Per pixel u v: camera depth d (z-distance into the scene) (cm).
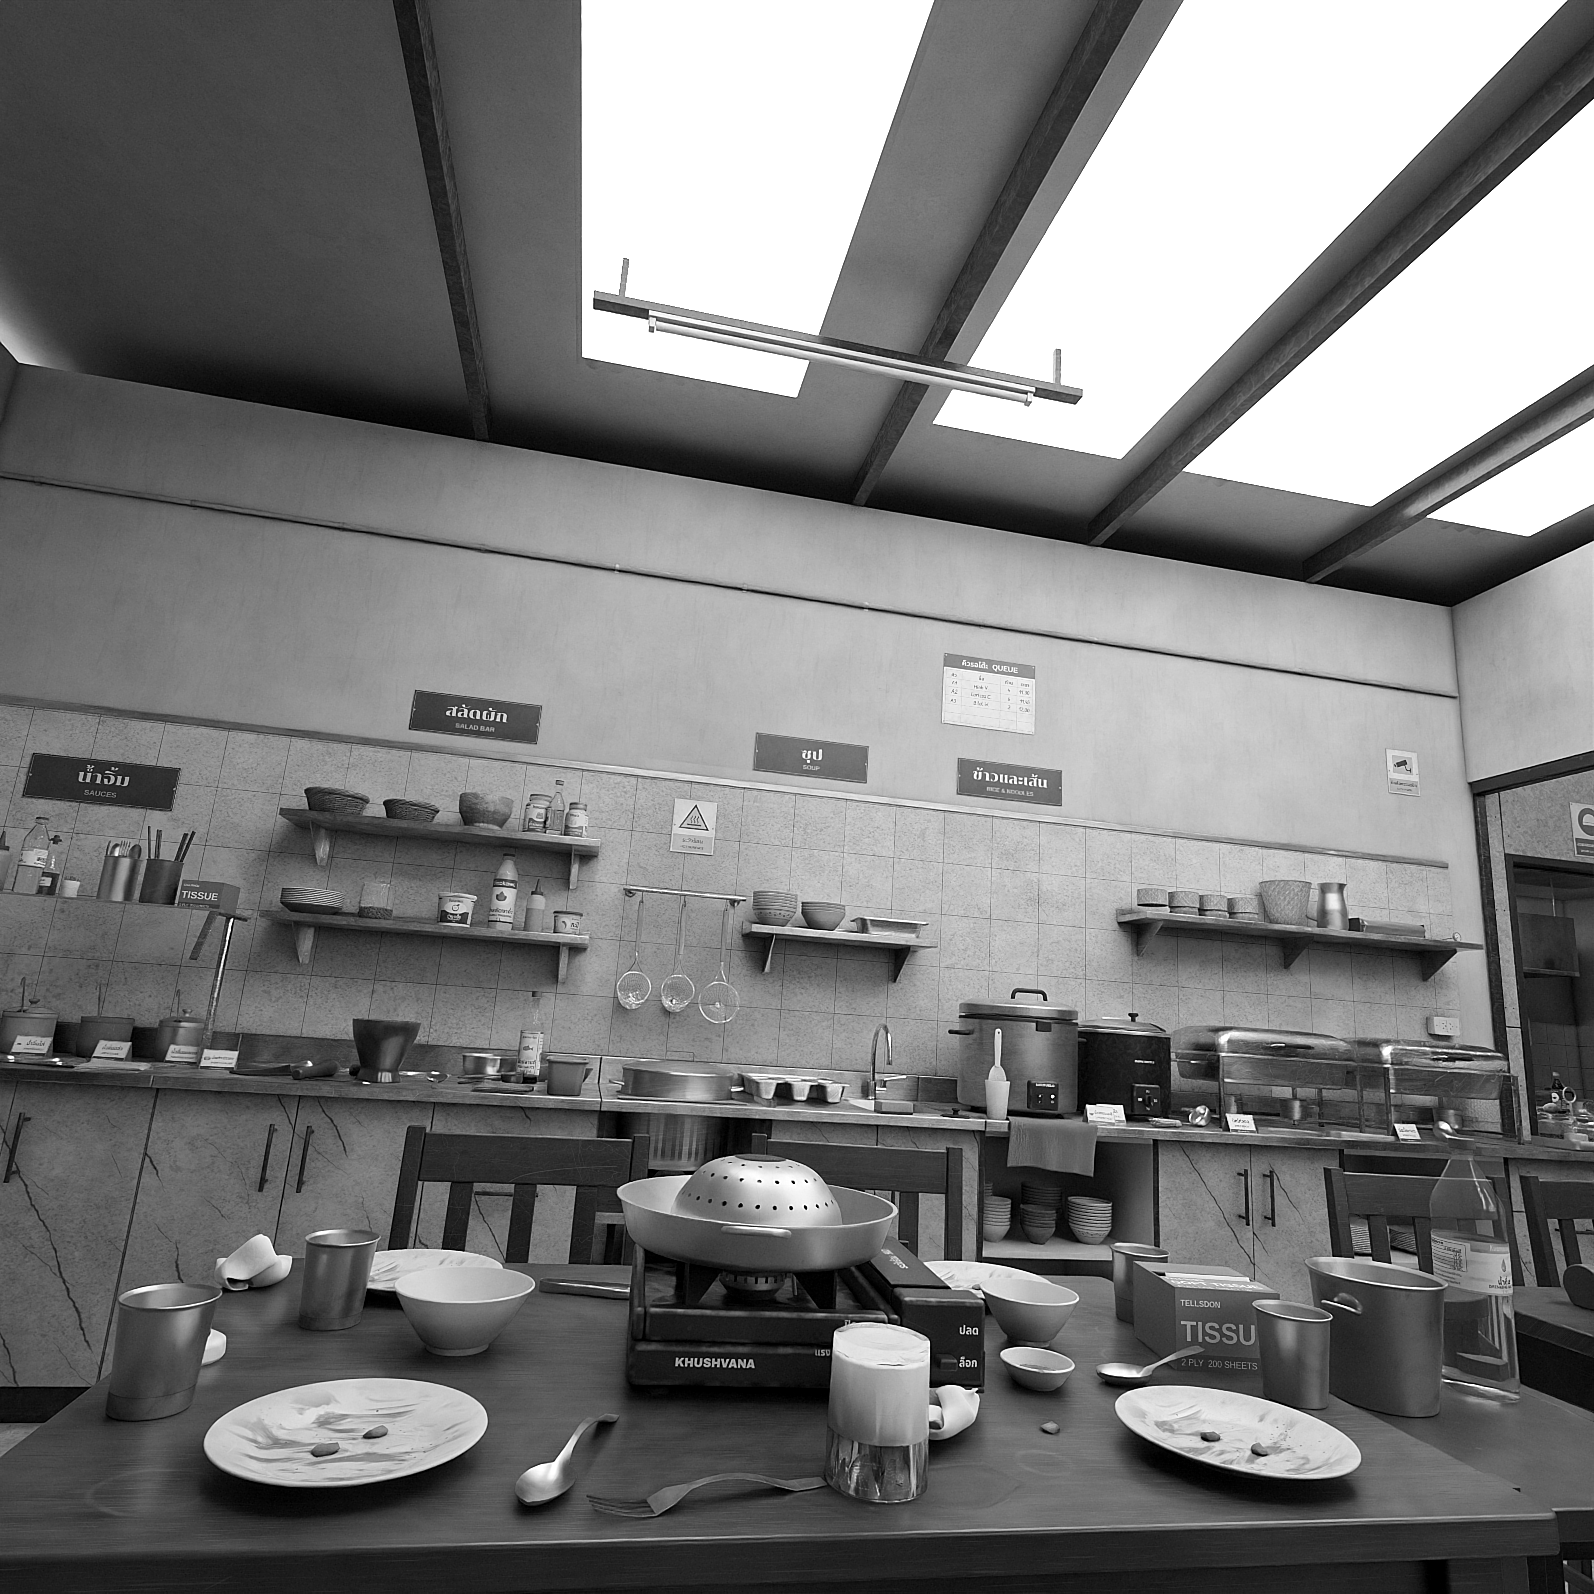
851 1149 192.3
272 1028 324.6
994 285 298.5
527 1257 167.4
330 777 344.6
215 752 338.7
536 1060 315.2
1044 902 389.6
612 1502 71.1
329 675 352.5
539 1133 278.2
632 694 373.8
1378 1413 120.7
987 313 310.3
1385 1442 92.6
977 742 399.0
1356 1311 122.8
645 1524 68.3
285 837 337.6
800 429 377.5
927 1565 69.5
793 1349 92.7
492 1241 270.1
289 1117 266.3
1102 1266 335.1
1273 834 418.2
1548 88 224.9
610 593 380.4
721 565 392.3
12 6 233.4
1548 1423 121.3
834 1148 192.1
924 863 382.8
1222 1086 336.6
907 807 386.2
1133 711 416.8
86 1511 65.0
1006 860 390.0
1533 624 420.1
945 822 388.1
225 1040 319.8
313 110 255.4
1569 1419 123.3
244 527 357.3
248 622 350.6
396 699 355.6
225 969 325.4
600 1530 67.1
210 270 315.2
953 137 250.3
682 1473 76.3
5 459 345.3
